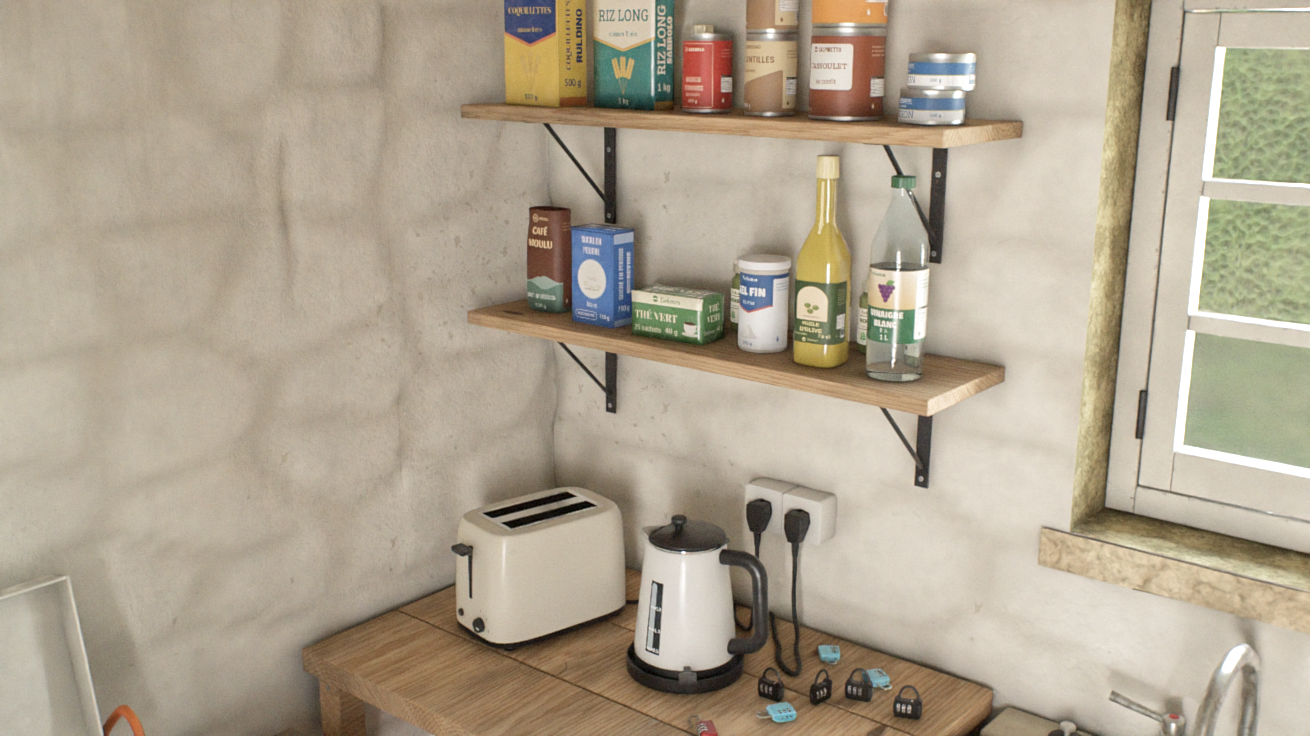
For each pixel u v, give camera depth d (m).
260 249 1.906
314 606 2.099
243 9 1.819
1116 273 1.804
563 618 2.088
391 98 2.050
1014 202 1.787
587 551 2.095
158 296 1.791
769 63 1.801
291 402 1.990
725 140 2.079
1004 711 1.915
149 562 1.844
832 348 1.808
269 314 1.931
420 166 2.109
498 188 2.259
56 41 1.628
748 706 1.885
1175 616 1.754
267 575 2.008
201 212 1.827
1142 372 1.836
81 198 1.691
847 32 1.701
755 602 1.904
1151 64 1.750
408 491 2.201
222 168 1.835
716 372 1.874
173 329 1.822
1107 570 1.792
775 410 2.114
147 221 1.767
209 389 1.867
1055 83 1.721
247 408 1.923
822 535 2.048
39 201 1.647
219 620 1.959
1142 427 1.841
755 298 1.887
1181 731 1.714
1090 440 1.829
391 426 2.150
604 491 2.407
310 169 1.947
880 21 1.711
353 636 2.099
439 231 2.163
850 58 1.709
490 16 2.181
